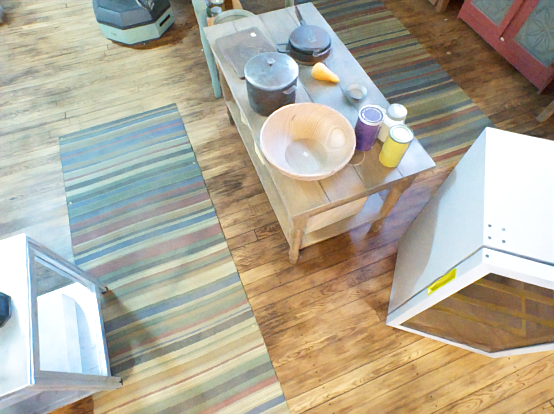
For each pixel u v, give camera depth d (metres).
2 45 2.525
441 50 2.481
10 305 0.996
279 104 1.279
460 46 2.502
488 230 0.841
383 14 2.688
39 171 1.978
